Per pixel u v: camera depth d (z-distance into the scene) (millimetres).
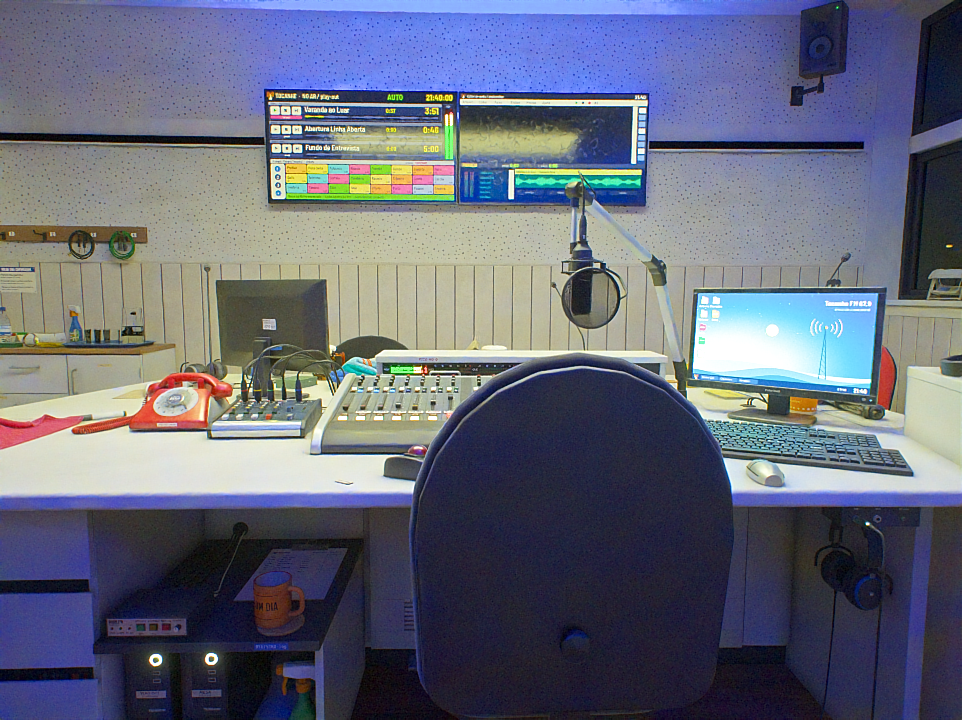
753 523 1874
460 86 3685
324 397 2209
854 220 3813
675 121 3730
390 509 1848
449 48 3662
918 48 3711
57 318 3779
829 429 1722
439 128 3627
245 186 3721
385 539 1857
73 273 3753
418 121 3620
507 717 1069
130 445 1509
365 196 3659
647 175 3760
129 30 3618
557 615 955
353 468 1315
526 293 3818
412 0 3476
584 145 3653
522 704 982
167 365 3687
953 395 1401
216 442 1540
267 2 3518
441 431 920
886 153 3771
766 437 1495
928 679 1488
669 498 928
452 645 956
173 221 3735
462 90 3688
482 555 930
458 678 967
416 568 931
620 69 3693
